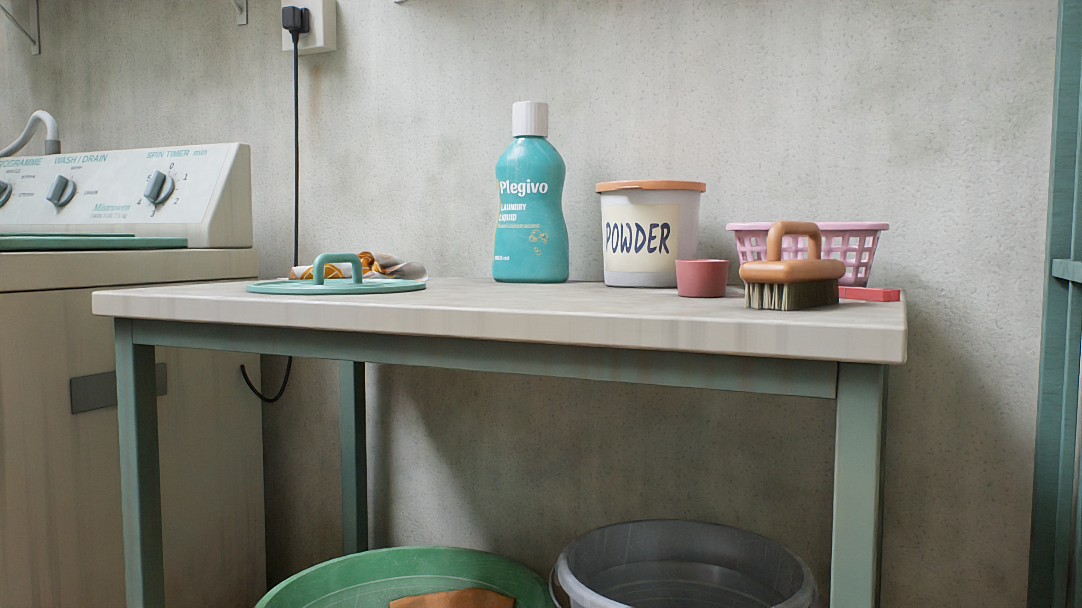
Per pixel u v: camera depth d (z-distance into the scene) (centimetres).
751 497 105.0
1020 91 89.1
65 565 98.5
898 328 54.0
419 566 116.5
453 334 68.5
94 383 100.9
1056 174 81.6
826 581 101.8
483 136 117.5
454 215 120.5
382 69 123.9
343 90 127.2
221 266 119.1
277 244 135.2
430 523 126.4
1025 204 89.7
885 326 54.4
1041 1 87.7
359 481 125.2
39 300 94.4
